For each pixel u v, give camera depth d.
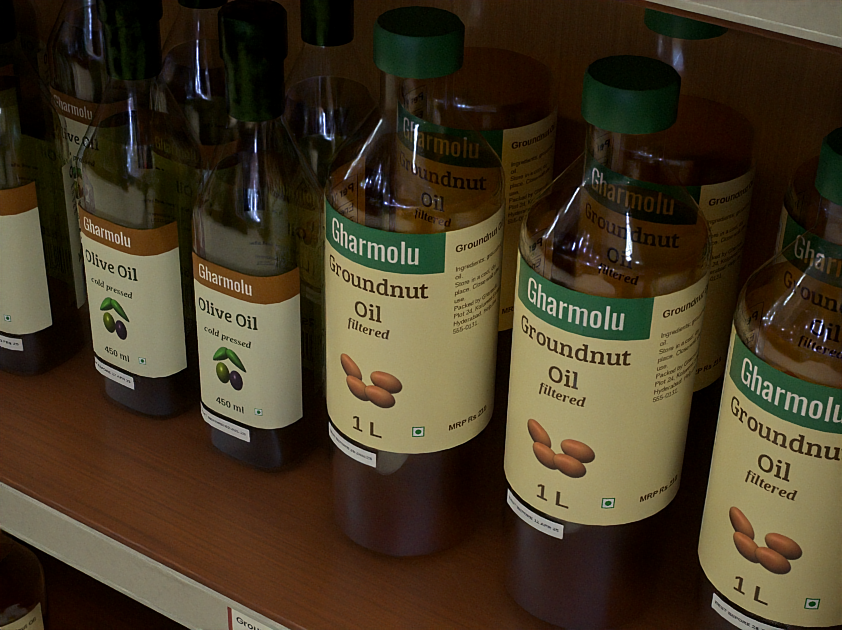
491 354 0.729
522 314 0.661
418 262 0.673
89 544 0.796
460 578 0.759
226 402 0.809
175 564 0.764
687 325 0.646
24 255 0.852
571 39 0.875
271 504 0.804
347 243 0.683
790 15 0.453
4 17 0.803
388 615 0.736
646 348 0.639
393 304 0.686
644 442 0.667
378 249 0.673
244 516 0.796
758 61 0.816
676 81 0.610
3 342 0.883
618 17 0.852
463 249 0.677
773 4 0.455
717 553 0.647
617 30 0.856
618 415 0.655
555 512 0.690
